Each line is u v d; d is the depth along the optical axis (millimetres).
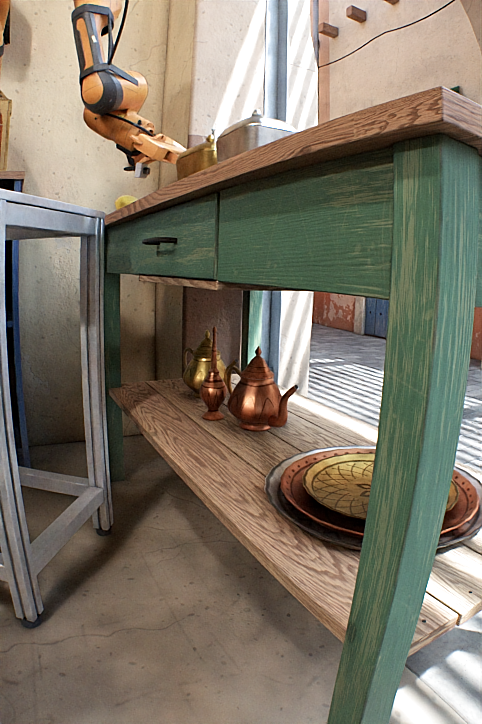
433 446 336
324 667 700
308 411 1200
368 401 2427
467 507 660
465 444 1796
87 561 985
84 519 969
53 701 594
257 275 543
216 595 904
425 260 315
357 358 3631
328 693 640
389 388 357
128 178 1634
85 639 737
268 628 806
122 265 1115
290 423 1101
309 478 758
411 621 381
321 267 437
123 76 908
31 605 731
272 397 1020
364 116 327
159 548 1069
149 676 667
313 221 442
